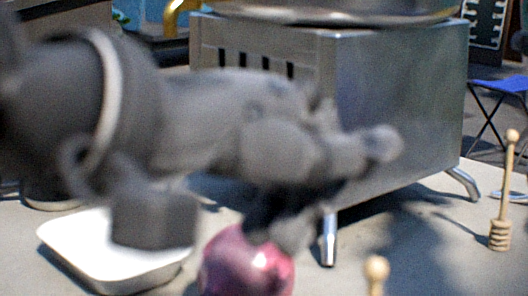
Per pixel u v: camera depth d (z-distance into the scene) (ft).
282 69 1.978
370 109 1.958
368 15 1.842
